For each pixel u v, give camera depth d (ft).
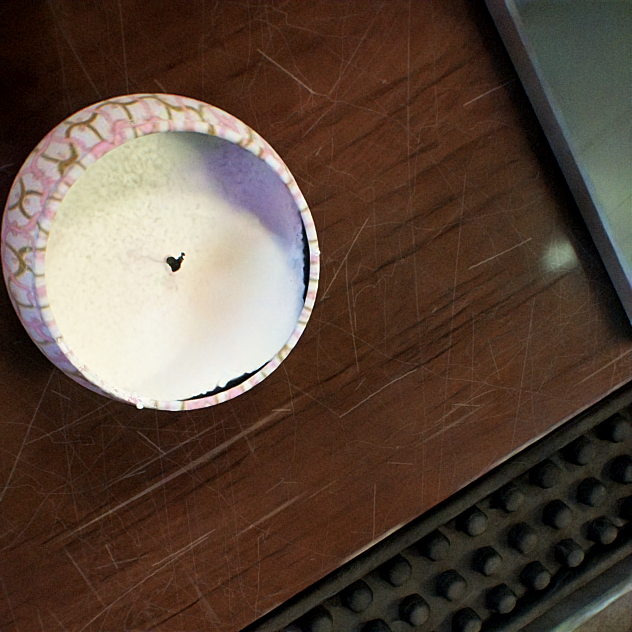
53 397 0.805
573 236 0.983
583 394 1.077
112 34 0.716
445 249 0.920
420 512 1.040
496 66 0.868
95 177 0.639
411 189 0.878
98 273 0.670
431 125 0.862
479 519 1.131
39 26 0.692
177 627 0.955
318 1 0.774
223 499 0.920
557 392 1.058
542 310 1.003
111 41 0.717
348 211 0.859
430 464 1.017
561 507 1.194
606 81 0.873
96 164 0.634
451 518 1.112
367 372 0.936
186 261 0.700
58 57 0.706
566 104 0.863
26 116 0.712
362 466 0.978
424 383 0.972
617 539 1.277
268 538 0.961
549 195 0.949
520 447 1.067
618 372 1.088
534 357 1.023
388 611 1.158
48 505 0.842
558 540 1.244
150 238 0.681
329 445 0.950
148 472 0.873
